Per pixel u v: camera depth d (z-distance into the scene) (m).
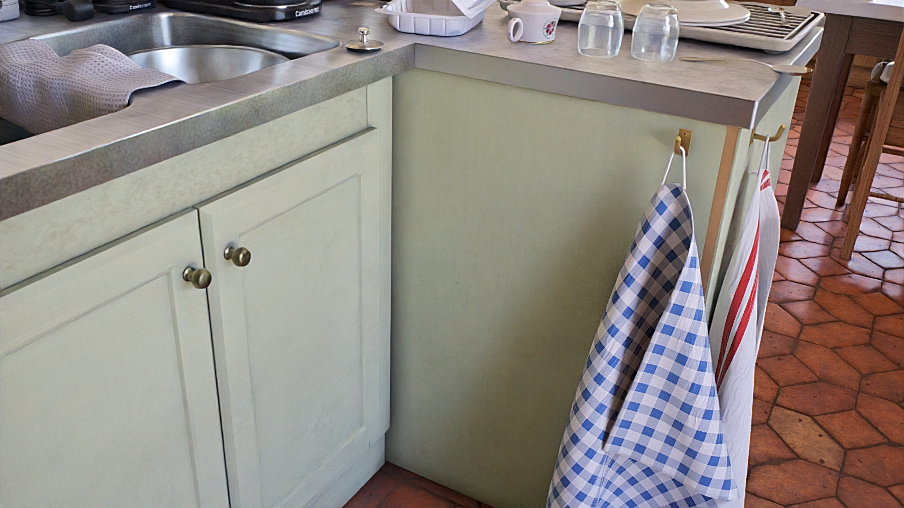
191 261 1.002
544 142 1.245
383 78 1.229
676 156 1.150
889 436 1.841
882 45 2.484
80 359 0.900
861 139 2.914
